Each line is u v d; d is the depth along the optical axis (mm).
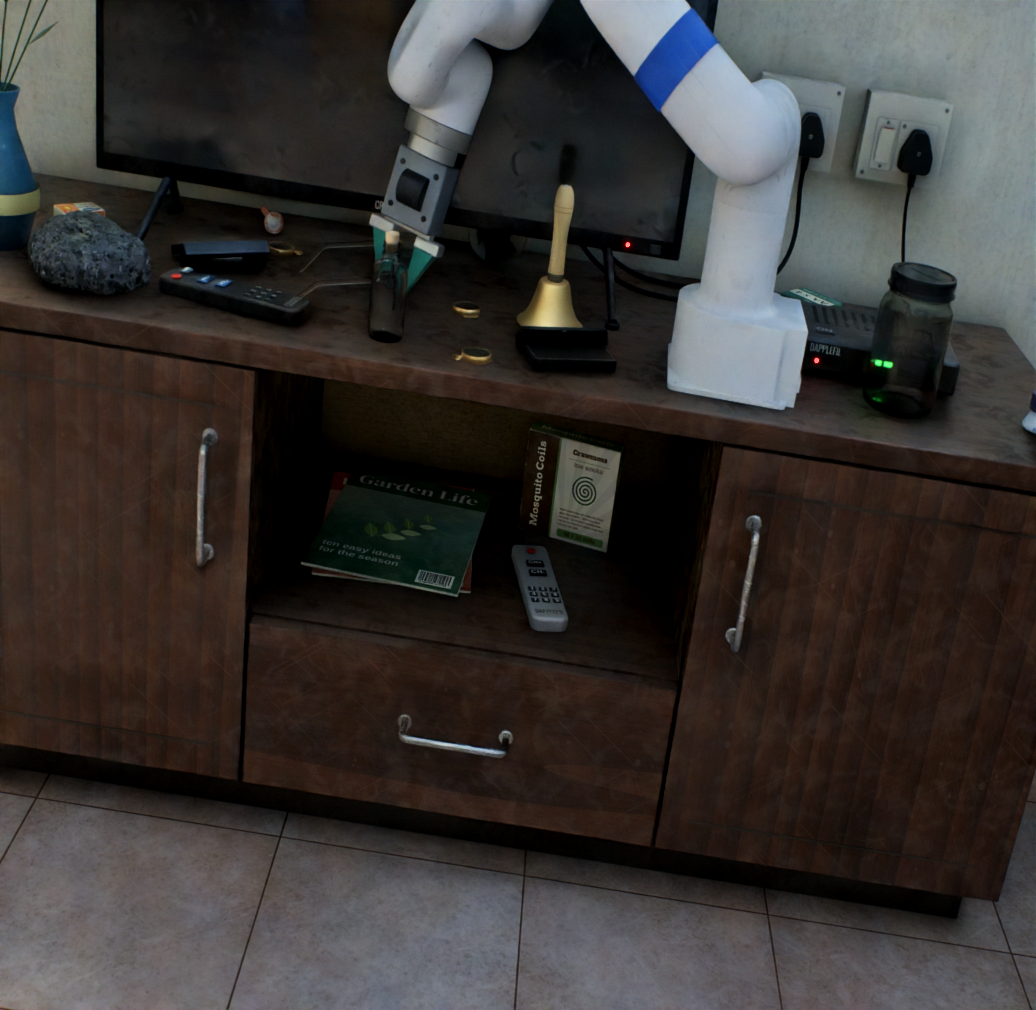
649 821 1625
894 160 1765
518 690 1572
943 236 1830
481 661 1561
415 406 1937
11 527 1534
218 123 1655
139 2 1610
